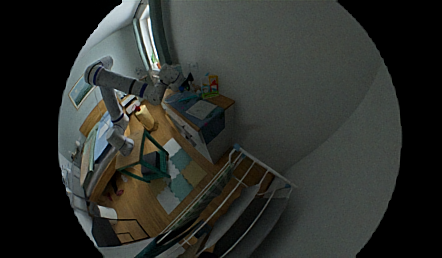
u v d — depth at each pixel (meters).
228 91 0.740
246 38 0.358
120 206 0.713
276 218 0.248
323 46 0.167
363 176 0.091
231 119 0.918
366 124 0.124
